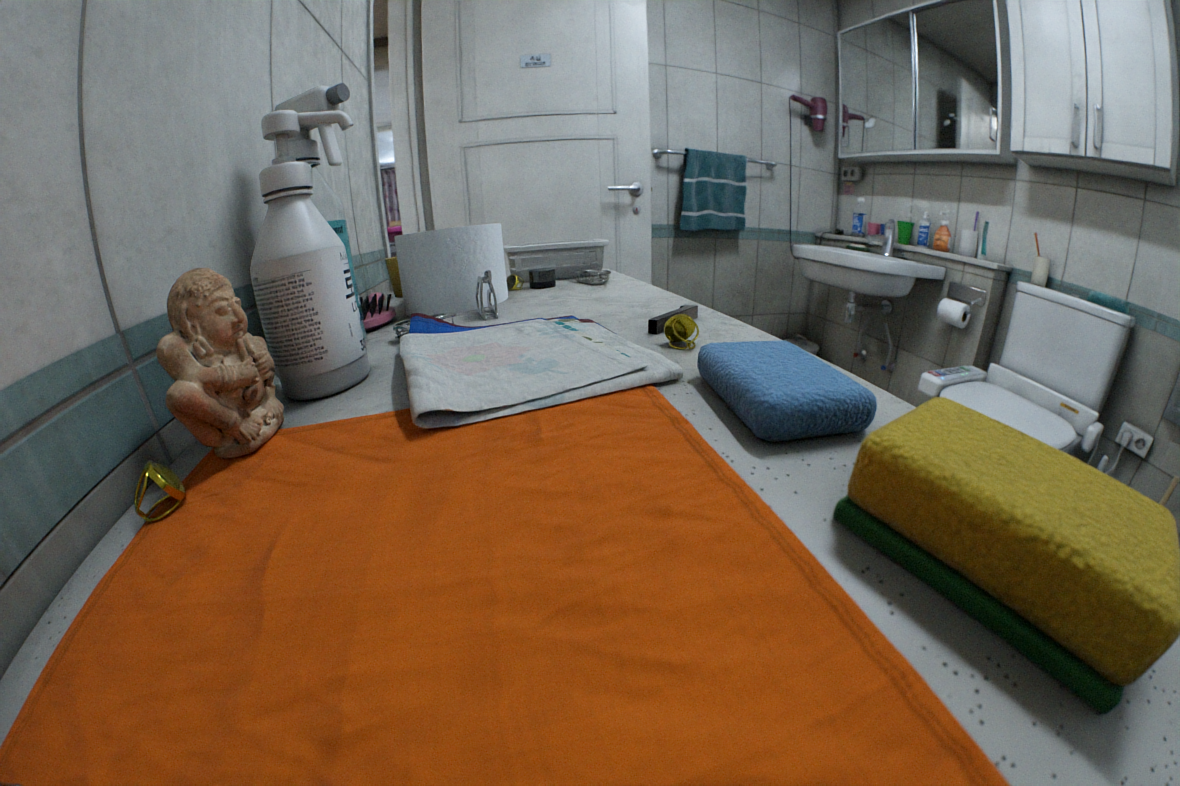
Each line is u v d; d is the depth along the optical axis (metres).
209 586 0.091
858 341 1.745
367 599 0.096
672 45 1.331
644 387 0.222
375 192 0.636
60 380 0.087
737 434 0.176
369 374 0.266
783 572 0.104
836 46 1.440
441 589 0.102
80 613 0.065
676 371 0.229
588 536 0.121
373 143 0.597
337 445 0.174
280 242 0.183
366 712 0.068
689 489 0.141
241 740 0.054
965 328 1.217
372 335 0.373
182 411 0.125
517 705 0.073
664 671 0.081
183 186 0.164
